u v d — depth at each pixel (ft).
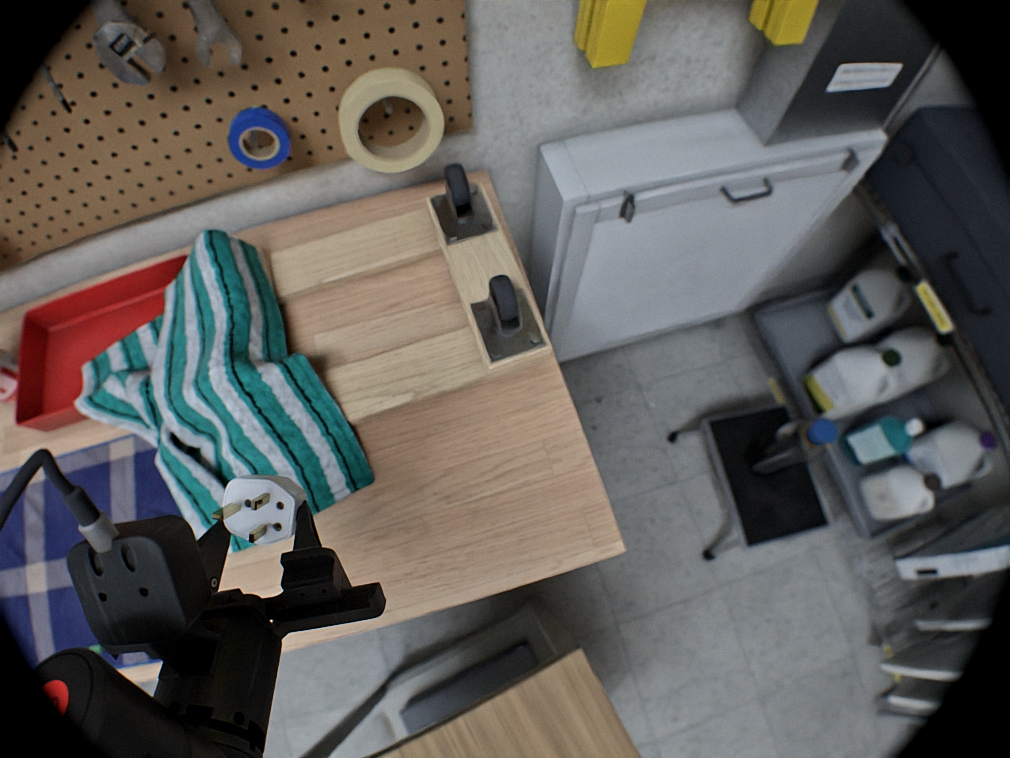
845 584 4.090
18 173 1.421
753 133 2.266
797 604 4.045
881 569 4.123
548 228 2.467
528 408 1.821
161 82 1.383
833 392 3.800
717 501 4.407
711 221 2.536
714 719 3.722
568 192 2.121
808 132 2.196
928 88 2.468
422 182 2.249
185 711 0.596
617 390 4.825
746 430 3.887
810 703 3.726
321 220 2.163
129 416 1.743
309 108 1.659
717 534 4.296
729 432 3.883
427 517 1.677
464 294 1.873
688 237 2.644
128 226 1.922
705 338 5.029
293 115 1.663
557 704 1.553
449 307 1.987
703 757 3.611
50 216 1.647
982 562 2.768
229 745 0.589
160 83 1.384
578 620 4.053
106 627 0.568
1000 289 2.125
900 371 3.730
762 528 3.598
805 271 4.675
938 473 3.532
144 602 0.570
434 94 1.633
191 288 1.767
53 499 1.693
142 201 1.763
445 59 1.643
